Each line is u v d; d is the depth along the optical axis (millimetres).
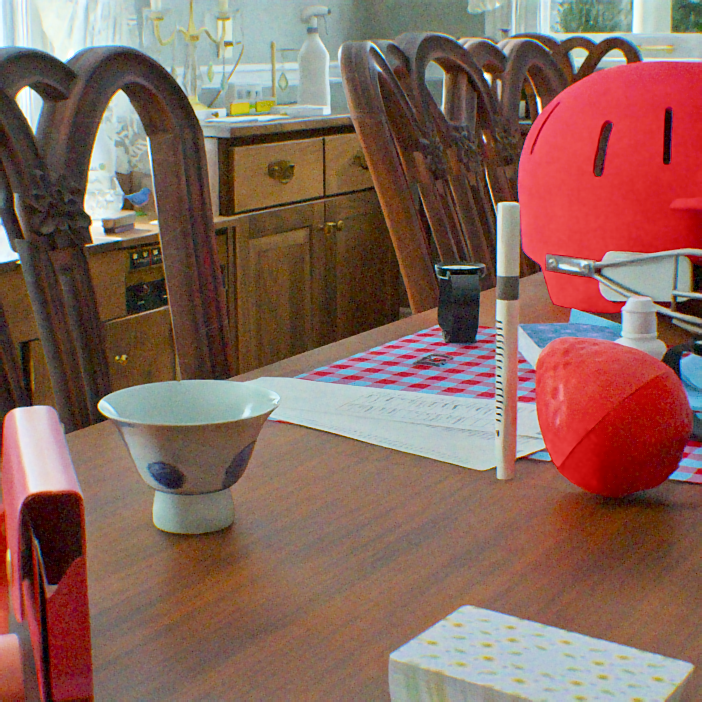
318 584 634
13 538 524
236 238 3581
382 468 803
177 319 1164
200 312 1159
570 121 1237
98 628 588
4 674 488
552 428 731
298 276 3838
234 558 667
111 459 824
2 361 997
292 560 663
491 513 726
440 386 984
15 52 1069
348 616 599
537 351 1016
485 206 1630
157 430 668
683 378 934
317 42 4052
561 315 1230
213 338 1166
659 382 719
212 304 1170
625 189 1187
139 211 3411
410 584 633
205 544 685
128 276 3069
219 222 3304
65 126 1090
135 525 712
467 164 1604
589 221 1217
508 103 1725
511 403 770
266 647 569
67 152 1087
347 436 863
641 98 1194
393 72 1470
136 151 3613
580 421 717
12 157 1044
